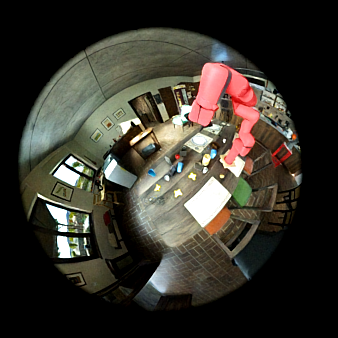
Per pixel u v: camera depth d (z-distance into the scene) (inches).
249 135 5.26
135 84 48.43
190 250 22.16
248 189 14.45
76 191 31.12
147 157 80.99
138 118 101.85
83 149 65.16
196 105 5.37
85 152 68.40
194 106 5.73
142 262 22.51
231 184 15.46
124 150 113.68
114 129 90.29
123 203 65.41
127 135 99.04
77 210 23.61
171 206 22.23
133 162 98.24
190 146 32.05
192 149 30.99
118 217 57.97
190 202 20.06
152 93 74.69
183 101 94.77
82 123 41.66
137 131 104.66
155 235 38.23
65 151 27.15
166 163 33.17
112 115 71.29
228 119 50.70
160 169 32.83
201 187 21.02
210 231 16.82
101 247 16.78
